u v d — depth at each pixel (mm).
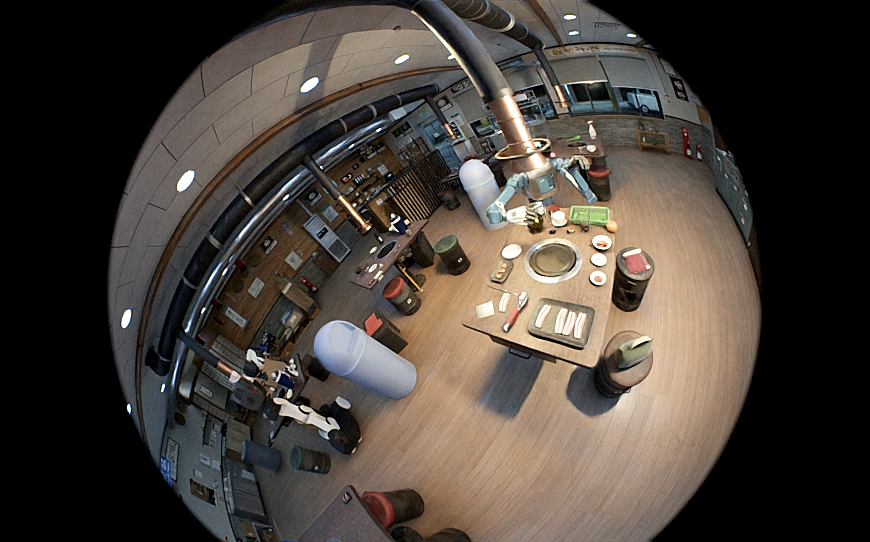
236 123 508
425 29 656
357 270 2572
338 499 717
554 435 1001
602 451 717
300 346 4161
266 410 1169
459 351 1906
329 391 2543
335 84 1030
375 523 550
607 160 2378
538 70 1995
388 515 750
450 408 1567
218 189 919
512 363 1543
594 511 421
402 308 2543
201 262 1003
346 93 1264
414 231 2490
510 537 573
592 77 1460
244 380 1133
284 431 2482
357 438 1677
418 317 2537
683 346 651
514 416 1255
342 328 1527
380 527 531
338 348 1381
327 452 1809
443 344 2063
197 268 974
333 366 1337
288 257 5186
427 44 977
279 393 1943
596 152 1525
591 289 839
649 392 722
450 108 4250
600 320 727
